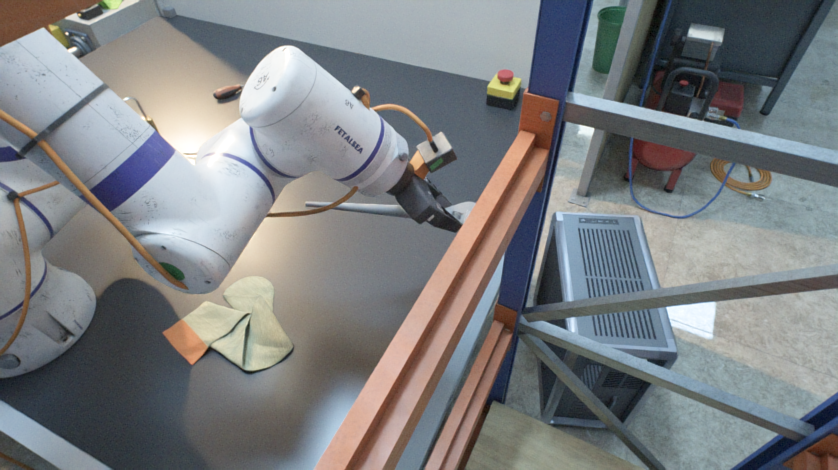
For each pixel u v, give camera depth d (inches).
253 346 31.44
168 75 55.32
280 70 19.78
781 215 78.17
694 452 54.35
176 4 64.94
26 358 30.07
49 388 30.01
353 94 22.35
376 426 15.35
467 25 49.23
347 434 14.50
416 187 25.75
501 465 42.99
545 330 37.08
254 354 31.05
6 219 27.52
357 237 37.71
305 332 32.13
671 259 72.81
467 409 33.56
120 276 35.80
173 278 20.39
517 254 31.31
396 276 35.03
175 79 54.68
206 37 61.45
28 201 28.54
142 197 18.63
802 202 79.98
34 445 27.82
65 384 30.16
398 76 53.71
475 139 45.63
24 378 30.52
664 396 58.74
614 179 85.12
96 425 28.36
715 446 54.72
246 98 20.89
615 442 55.32
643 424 56.58
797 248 73.51
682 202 80.81
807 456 30.90
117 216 18.89
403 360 16.07
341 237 37.76
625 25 60.90
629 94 102.90
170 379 30.17
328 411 28.50
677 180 84.46
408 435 16.27
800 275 24.10
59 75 16.80
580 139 93.04
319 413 28.43
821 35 117.44
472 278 19.18
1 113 15.78
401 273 35.20
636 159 80.87
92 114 17.39
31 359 30.26
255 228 22.68
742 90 90.10
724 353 62.30
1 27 2.94
